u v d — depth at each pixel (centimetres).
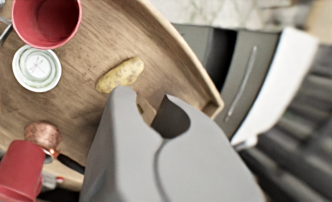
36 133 24.2
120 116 5.7
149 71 23.2
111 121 5.6
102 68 23.9
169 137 6.5
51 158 21.9
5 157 16.2
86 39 22.8
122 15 21.2
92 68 24.1
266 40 13.2
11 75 26.0
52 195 116.2
